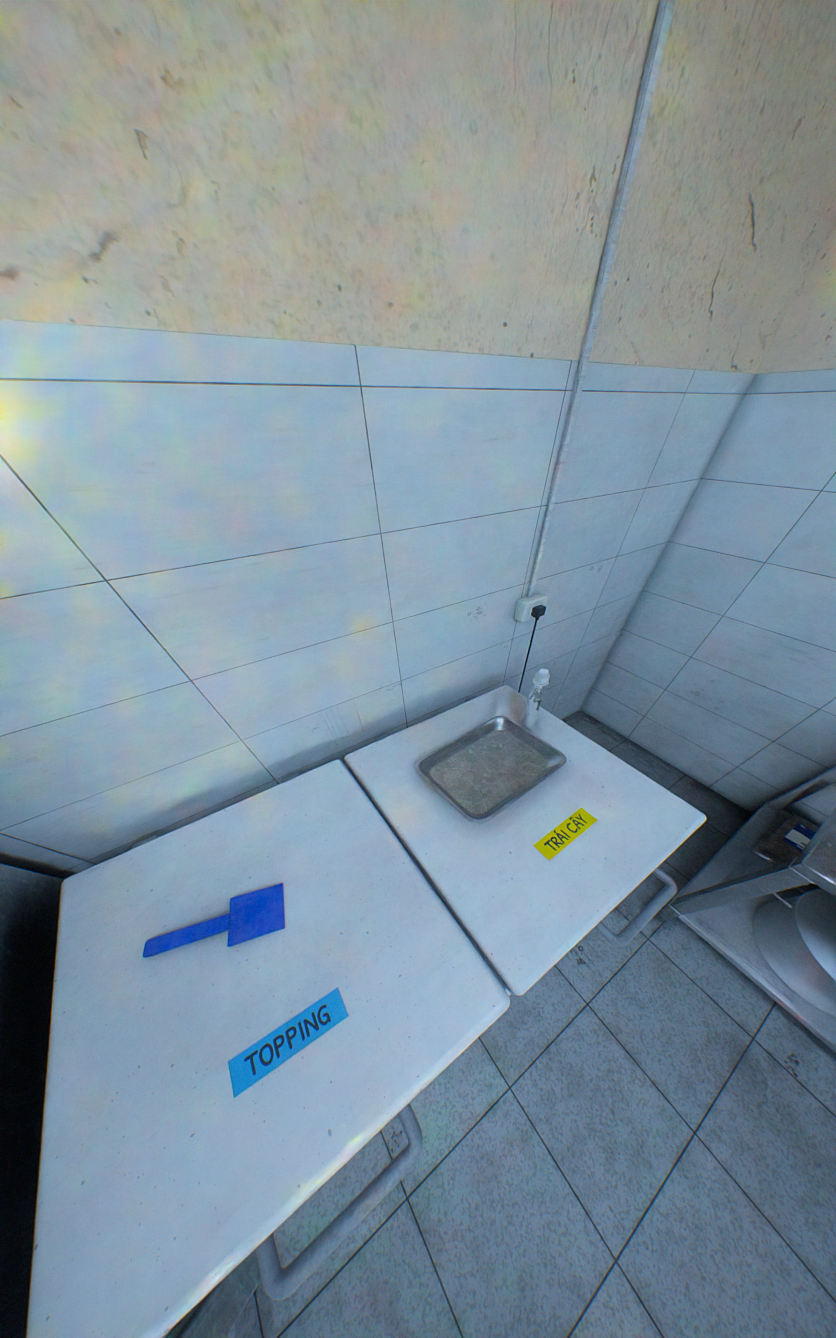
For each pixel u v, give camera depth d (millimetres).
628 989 1078
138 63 276
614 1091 917
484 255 467
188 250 344
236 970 558
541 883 656
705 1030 1006
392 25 323
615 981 1094
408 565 729
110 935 597
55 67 262
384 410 520
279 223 362
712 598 1254
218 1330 536
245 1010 520
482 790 814
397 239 415
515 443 674
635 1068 949
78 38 260
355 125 348
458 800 794
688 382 811
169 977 552
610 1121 879
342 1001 527
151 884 662
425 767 852
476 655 1092
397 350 481
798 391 881
